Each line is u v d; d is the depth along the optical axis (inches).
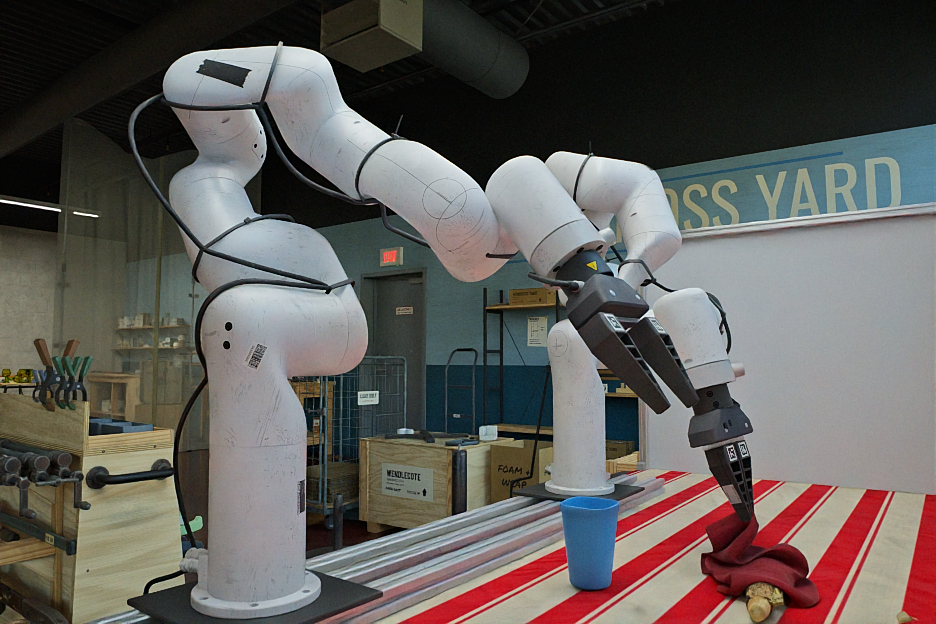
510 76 194.31
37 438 76.94
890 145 181.16
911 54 178.98
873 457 53.53
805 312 57.36
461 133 273.52
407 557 32.02
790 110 197.63
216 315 24.68
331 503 171.58
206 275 26.99
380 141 28.81
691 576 32.48
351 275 307.73
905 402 52.40
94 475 69.43
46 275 399.53
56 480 63.63
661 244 39.01
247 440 24.43
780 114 199.31
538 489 47.57
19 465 65.04
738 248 61.14
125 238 440.48
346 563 31.98
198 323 25.30
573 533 30.78
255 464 24.41
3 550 67.68
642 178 40.82
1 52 254.23
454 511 125.81
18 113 232.61
